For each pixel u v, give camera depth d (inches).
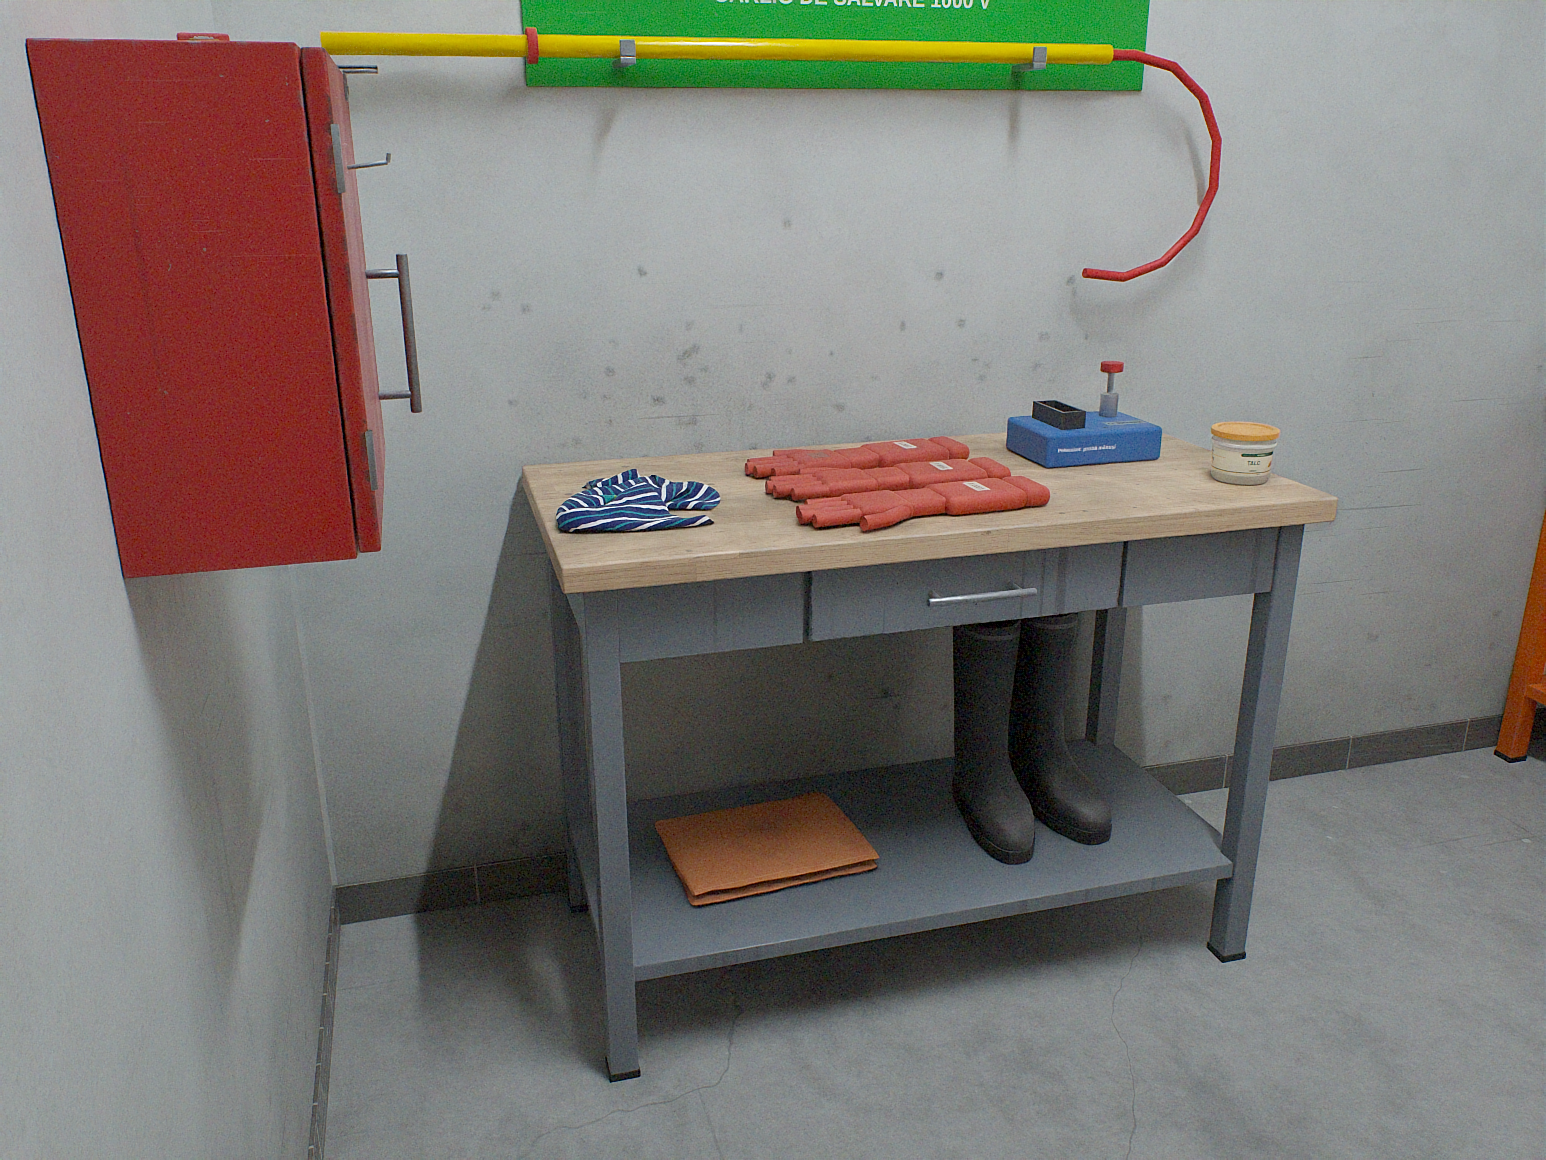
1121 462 84.60
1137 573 75.33
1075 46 83.98
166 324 37.38
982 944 89.49
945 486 74.20
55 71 34.64
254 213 37.08
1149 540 74.81
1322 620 108.36
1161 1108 74.12
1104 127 88.90
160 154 35.95
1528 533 111.59
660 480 78.12
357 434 39.94
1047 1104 74.48
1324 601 107.76
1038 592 73.67
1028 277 90.93
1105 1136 72.04
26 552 30.37
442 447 83.42
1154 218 92.16
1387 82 93.80
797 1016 82.16
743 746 96.79
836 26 81.52
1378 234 97.73
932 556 69.66
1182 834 88.57
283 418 39.11
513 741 91.47
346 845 90.50
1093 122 88.56
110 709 36.51
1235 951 87.32
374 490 40.64
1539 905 93.71
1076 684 103.45
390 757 89.29
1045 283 91.44
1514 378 105.73
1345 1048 78.96
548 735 92.07
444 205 78.74
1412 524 107.71
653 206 82.21
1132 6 86.44
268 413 38.94
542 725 91.69
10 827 27.53
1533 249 102.12
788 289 86.40
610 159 80.56
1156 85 88.96
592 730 68.70
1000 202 88.56
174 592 46.82
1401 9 92.23
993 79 85.42
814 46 79.23
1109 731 101.72
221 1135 45.93
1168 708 106.84
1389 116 94.74
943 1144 71.53
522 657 89.61
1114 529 72.33
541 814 93.94
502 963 87.70
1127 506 74.21
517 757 91.95
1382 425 103.57
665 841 85.52
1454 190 98.34
